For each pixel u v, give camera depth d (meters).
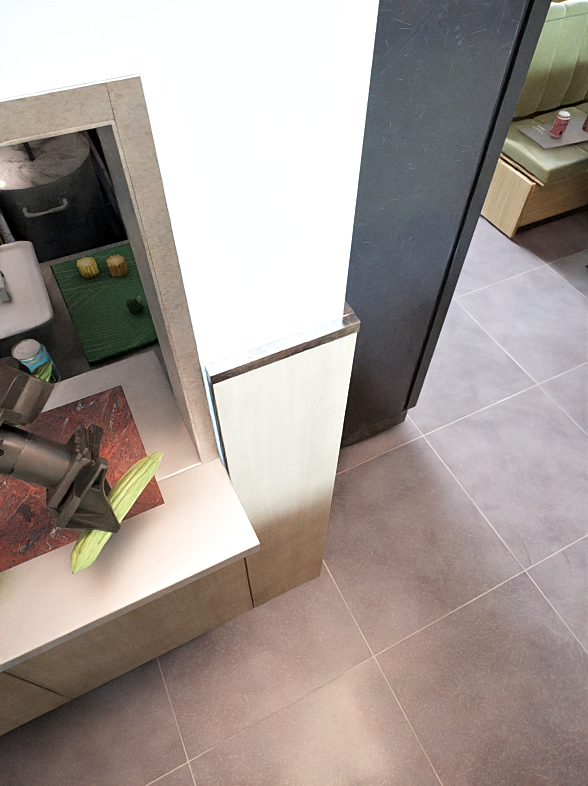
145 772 1.421
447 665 1.585
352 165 0.599
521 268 2.717
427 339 1.705
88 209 1.513
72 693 1.479
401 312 1.516
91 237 1.565
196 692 1.537
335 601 1.696
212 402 0.798
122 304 1.276
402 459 2.020
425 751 1.454
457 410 2.163
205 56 0.446
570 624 1.659
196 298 0.639
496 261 2.750
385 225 1.223
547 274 2.689
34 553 0.823
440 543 1.817
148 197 0.511
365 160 1.059
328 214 0.636
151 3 0.401
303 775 1.419
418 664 1.586
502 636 1.636
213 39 0.439
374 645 1.618
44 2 0.373
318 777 1.417
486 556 1.790
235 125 0.502
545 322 2.478
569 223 2.958
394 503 1.907
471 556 1.790
